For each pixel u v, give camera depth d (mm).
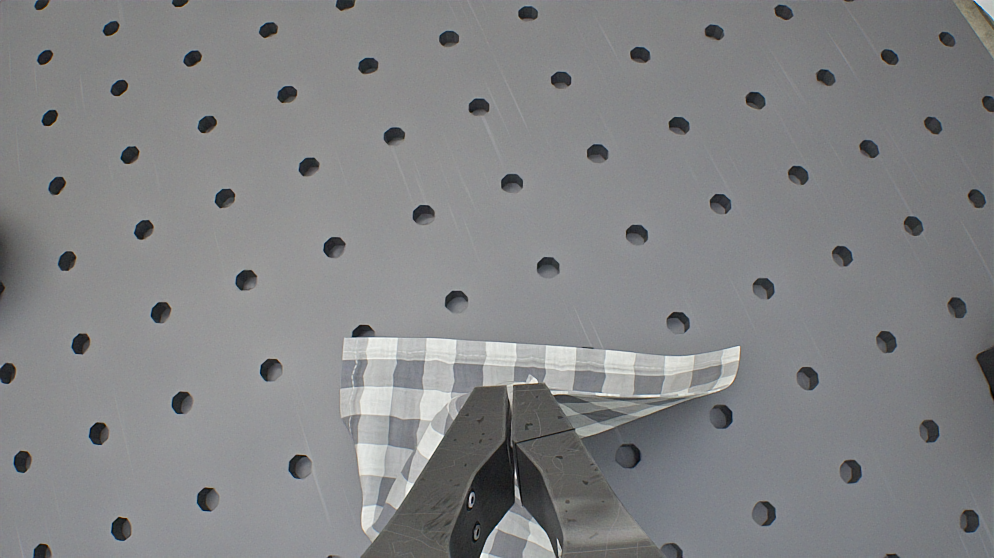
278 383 373
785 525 348
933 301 384
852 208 402
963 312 385
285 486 356
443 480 173
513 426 185
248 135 420
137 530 348
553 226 400
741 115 421
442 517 163
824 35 440
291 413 368
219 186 410
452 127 420
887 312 382
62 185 423
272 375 387
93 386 373
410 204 405
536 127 419
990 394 366
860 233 397
